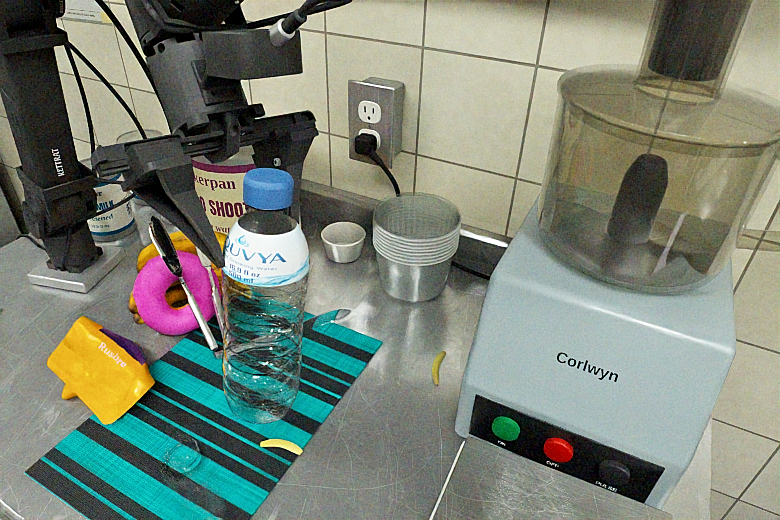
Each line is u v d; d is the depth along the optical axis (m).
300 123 0.416
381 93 0.677
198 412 0.555
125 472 0.494
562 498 0.433
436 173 0.760
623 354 0.428
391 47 0.691
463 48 0.648
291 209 0.396
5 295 0.702
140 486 0.483
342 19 0.702
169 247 0.622
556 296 0.445
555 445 0.464
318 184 0.865
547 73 0.617
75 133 1.128
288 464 0.509
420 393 0.590
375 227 0.675
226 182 0.687
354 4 0.683
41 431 0.530
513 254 0.487
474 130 0.698
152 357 0.620
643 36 0.552
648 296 0.442
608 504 0.429
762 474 0.764
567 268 0.472
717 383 0.403
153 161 0.311
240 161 0.672
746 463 0.768
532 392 0.463
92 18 0.919
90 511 0.461
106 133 1.076
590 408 0.444
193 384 0.586
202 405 0.563
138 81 0.950
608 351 0.432
